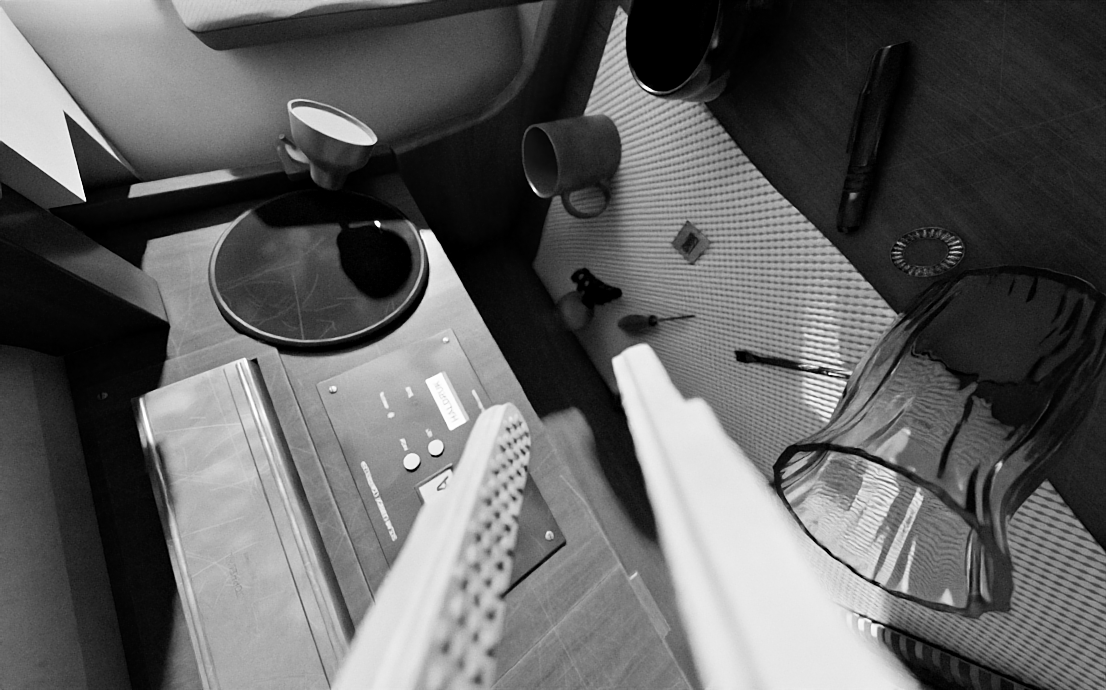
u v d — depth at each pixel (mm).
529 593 282
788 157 266
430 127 413
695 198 345
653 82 263
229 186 339
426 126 437
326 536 261
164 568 232
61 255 219
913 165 212
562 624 279
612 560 308
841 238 259
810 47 230
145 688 212
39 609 191
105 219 309
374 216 380
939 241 216
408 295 353
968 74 182
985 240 201
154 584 228
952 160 199
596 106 404
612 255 494
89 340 267
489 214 648
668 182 364
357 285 342
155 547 235
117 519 236
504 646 264
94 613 211
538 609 279
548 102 453
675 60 283
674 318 422
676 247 385
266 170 349
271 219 348
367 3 301
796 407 346
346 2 296
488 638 54
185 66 301
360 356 326
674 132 335
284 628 226
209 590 224
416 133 409
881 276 248
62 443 239
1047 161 173
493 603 59
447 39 399
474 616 53
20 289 212
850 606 392
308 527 254
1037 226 184
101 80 280
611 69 366
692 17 270
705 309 392
